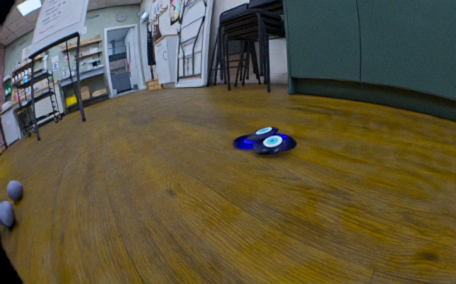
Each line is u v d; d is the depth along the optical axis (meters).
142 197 0.217
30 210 0.098
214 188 0.243
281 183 0.247
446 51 0.344
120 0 2.407
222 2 1.505
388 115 0.525
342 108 0.621
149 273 0.107
